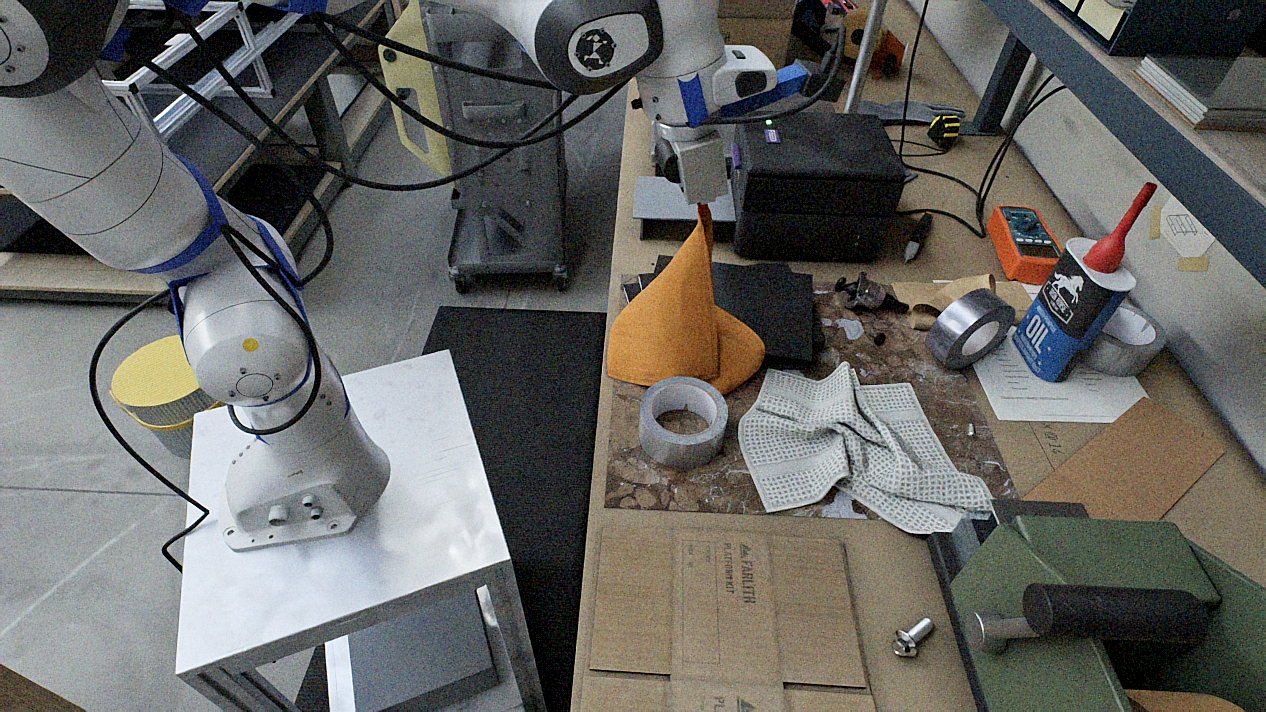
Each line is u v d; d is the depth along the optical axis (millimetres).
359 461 874
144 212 553
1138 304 1009
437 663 1238
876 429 812
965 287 964
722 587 671
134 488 1786
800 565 689
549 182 2060
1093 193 1121
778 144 997
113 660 1475
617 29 542
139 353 1791
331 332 2220
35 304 2296
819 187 963
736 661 620
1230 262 854
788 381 869
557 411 1989
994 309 824
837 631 641
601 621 645
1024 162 1296
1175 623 357
